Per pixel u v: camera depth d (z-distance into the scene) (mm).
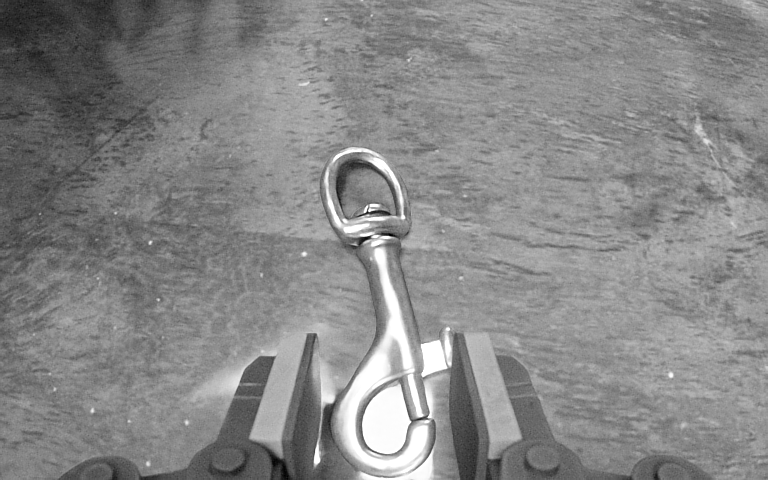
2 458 149
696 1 214
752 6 213
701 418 149
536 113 191
